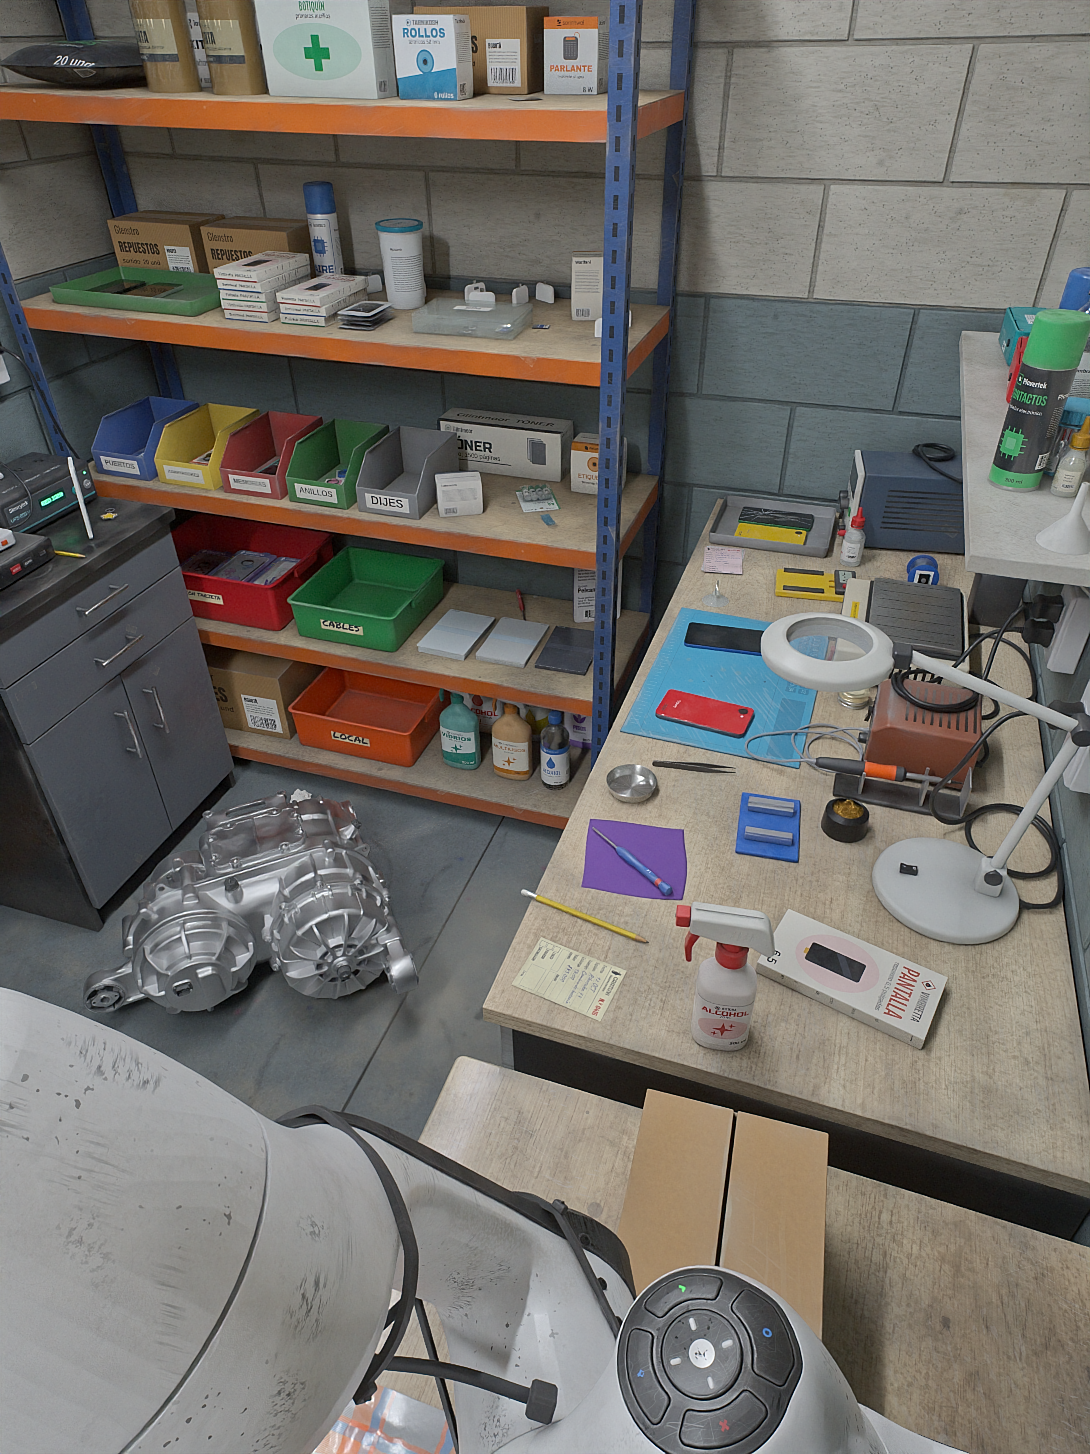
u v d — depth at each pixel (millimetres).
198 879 1948
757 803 1285
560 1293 455
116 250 2099
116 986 1872
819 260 1815
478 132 1492
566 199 1895
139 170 2146
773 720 1459
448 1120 864
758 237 1825
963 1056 993
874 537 1906
